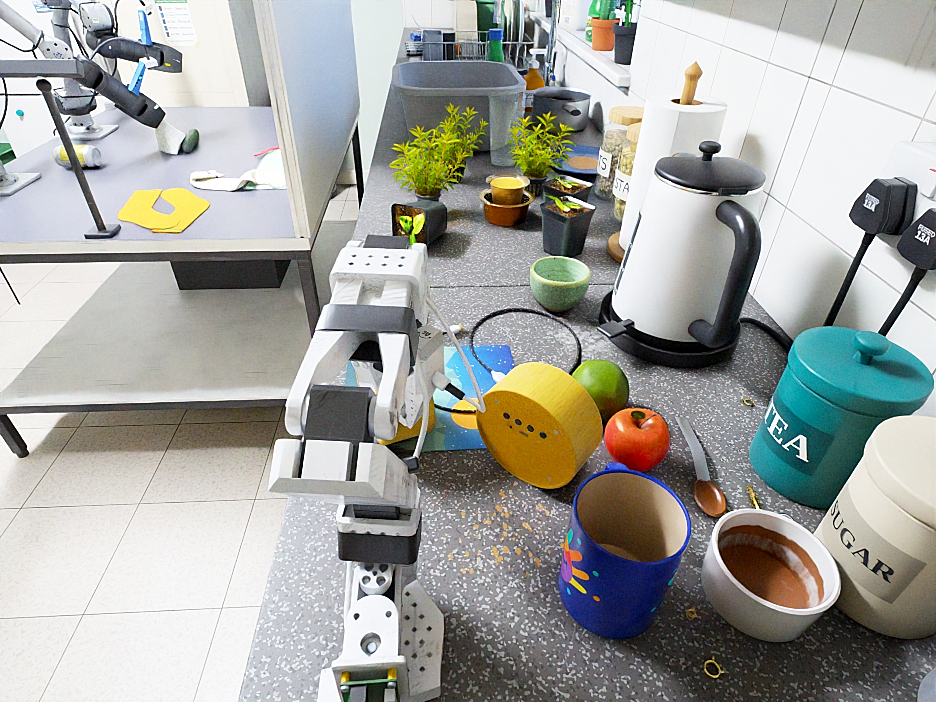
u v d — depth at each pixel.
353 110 2.173
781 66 0.744
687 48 1.013
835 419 0.463
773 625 0.403
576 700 0.386
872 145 0.595
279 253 1.384
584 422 0.484
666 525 0.421
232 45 2.681
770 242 0.779
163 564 1.460
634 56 1.275
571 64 1.840
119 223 1.405
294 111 1.221
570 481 0.541
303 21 1.331
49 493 1.639
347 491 0.246
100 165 1.751
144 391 1.667
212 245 1.350
